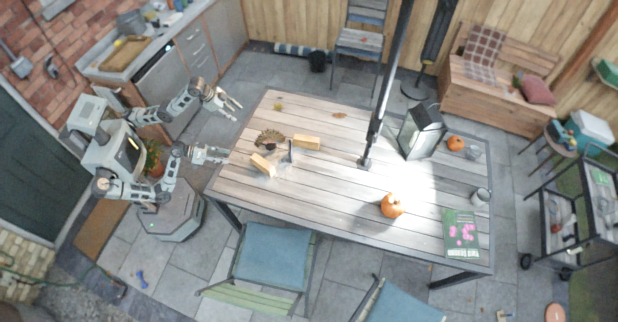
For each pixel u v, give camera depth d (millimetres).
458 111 2593
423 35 2591
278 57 3144
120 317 1583
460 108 2551
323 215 1294
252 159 1377
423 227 1265
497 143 2505
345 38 2469
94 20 1646
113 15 1804
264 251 1413
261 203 1321
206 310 1669
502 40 2222
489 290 1750
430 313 1257
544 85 2204
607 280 1694
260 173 1413
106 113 2084
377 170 1435
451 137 1492
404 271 1847
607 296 1618
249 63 3081
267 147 1444
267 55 3168
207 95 1077
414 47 2750
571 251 1593
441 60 2769
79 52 1621
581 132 2297
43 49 1312
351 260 1892
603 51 1845
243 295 1099
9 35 1031
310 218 1284
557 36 1991
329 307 1715
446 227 1258
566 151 1906
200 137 2467
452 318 1657
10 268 1314
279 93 1741
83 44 1636
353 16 2522
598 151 2368
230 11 2645
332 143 1526
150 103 1939
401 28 741
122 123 1180
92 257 1788
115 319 1571
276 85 2862
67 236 1871
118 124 1175
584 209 2092
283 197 1341
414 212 1307
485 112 2474
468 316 1658
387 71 896
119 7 1831
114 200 2073
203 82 1045
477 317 1650
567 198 1884
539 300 1677
